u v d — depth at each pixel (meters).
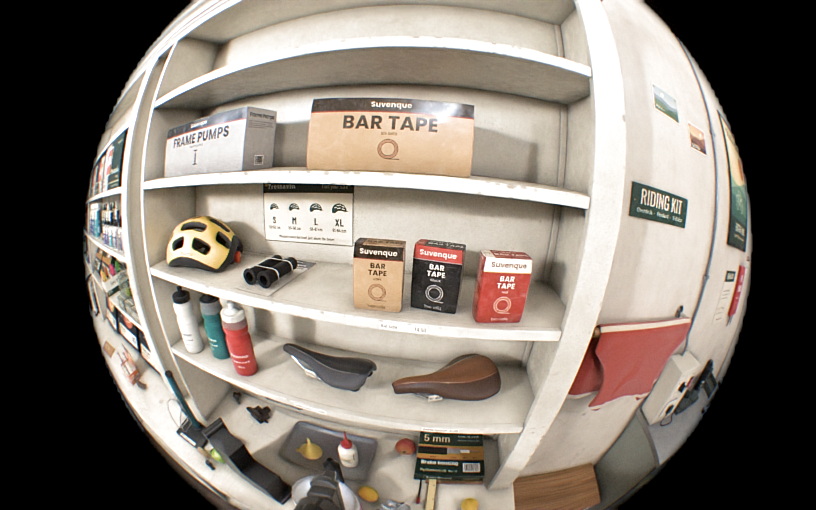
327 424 0.954
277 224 0.793
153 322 0.717
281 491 0.544
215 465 0.541
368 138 0.490
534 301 0.643
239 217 0.801
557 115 0.657
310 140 0.487
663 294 0.751
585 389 0.760
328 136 0.486
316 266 0.765
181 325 0.642
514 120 0.674
